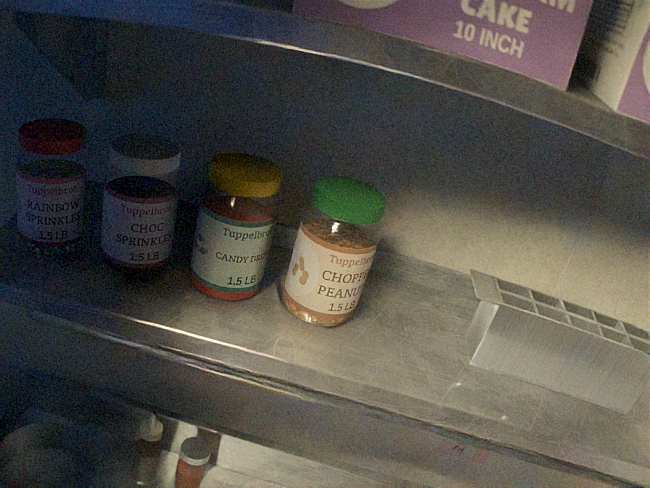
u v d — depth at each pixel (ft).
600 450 1.955
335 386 2.296
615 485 2.145
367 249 2.230
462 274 2.676
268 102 2.612
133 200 2.450
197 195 3.034
